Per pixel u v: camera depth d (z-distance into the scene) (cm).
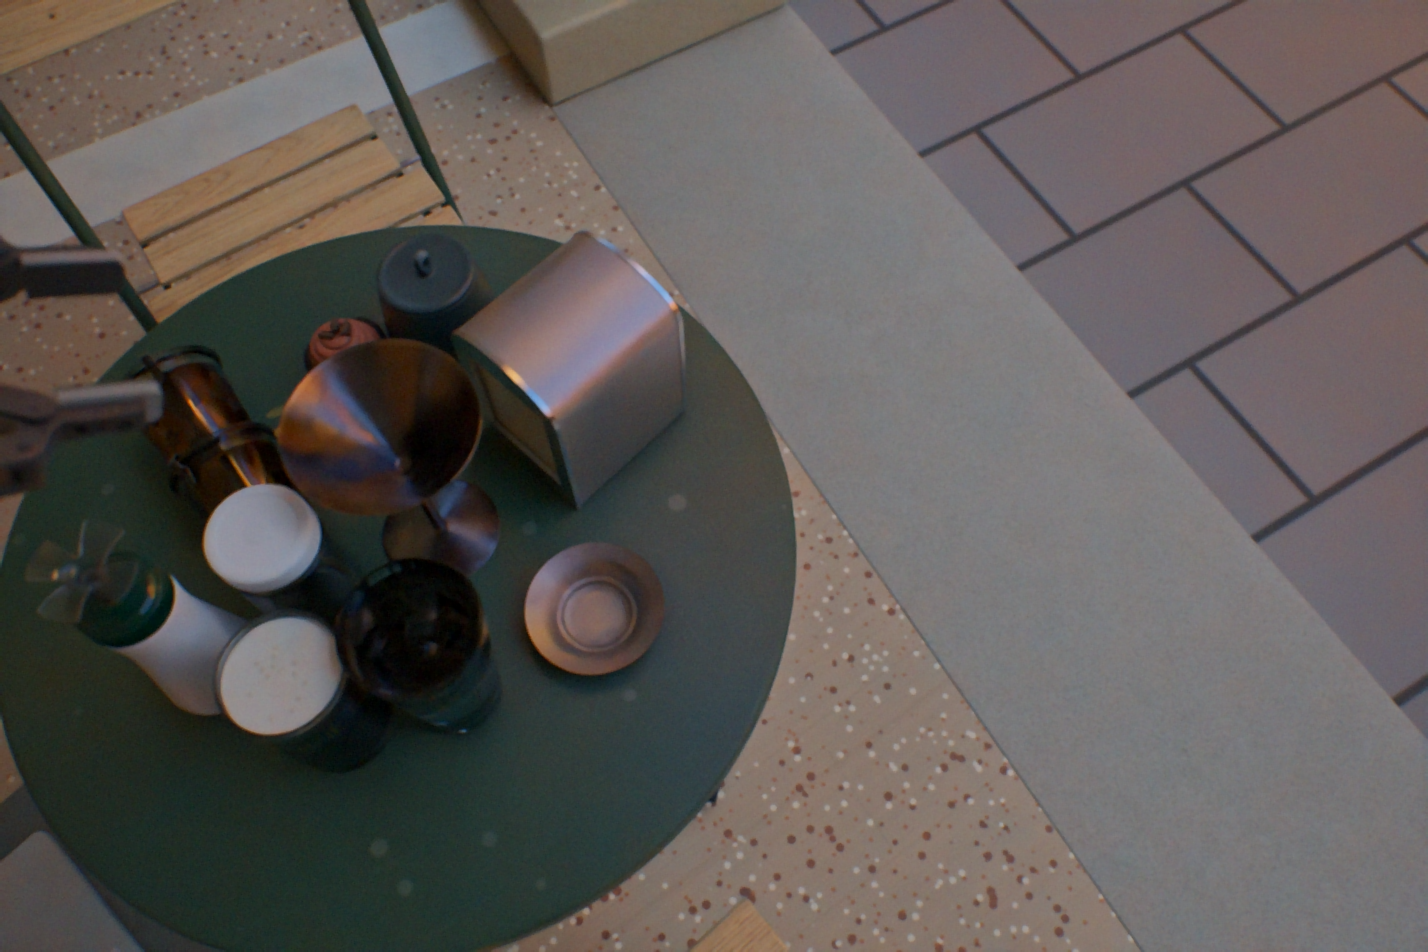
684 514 85.3
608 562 82.1
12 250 46.4
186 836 75.3
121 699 79.4
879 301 180.6
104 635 64.5
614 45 194.6
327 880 74.0
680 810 75.8
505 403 81.2
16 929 111.6
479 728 78.3
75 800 76.3
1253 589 158.7
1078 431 170.0
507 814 75.7
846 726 150.8
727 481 86.5
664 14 194.9
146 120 198.5
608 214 188.7
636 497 85.9
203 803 76.2
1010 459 168.0
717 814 145.9
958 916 140.2
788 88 200.6
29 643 81.2
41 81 202.7
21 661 80.6
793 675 153.9
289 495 71.9
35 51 111.7
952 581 159.6
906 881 142.1
